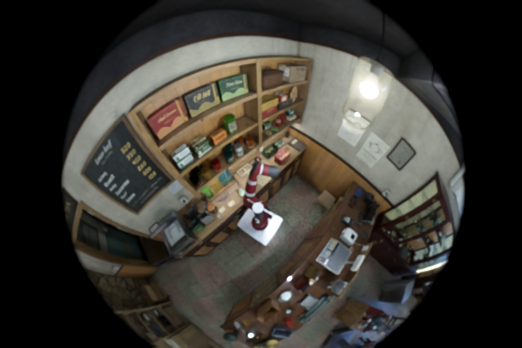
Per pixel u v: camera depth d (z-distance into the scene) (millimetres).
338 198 2118
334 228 1267
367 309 578
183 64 486
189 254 1232
